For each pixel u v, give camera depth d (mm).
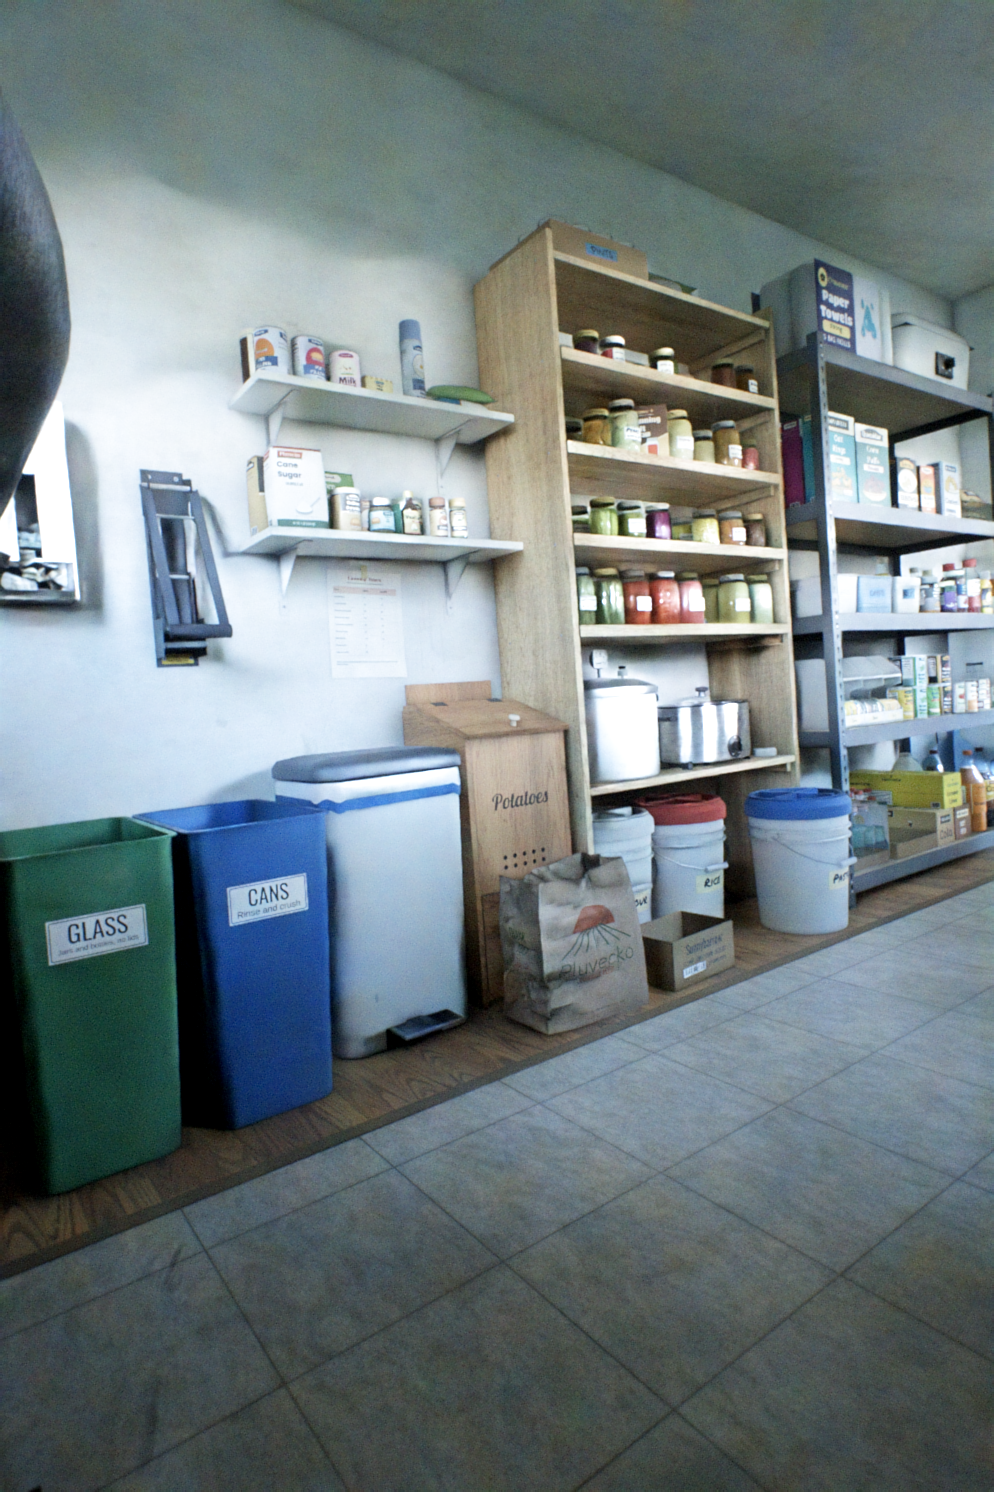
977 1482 770
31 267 191
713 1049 1717
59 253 205
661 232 2880
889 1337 944
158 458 1897
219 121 1989
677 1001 1984
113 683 1835
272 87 2067
